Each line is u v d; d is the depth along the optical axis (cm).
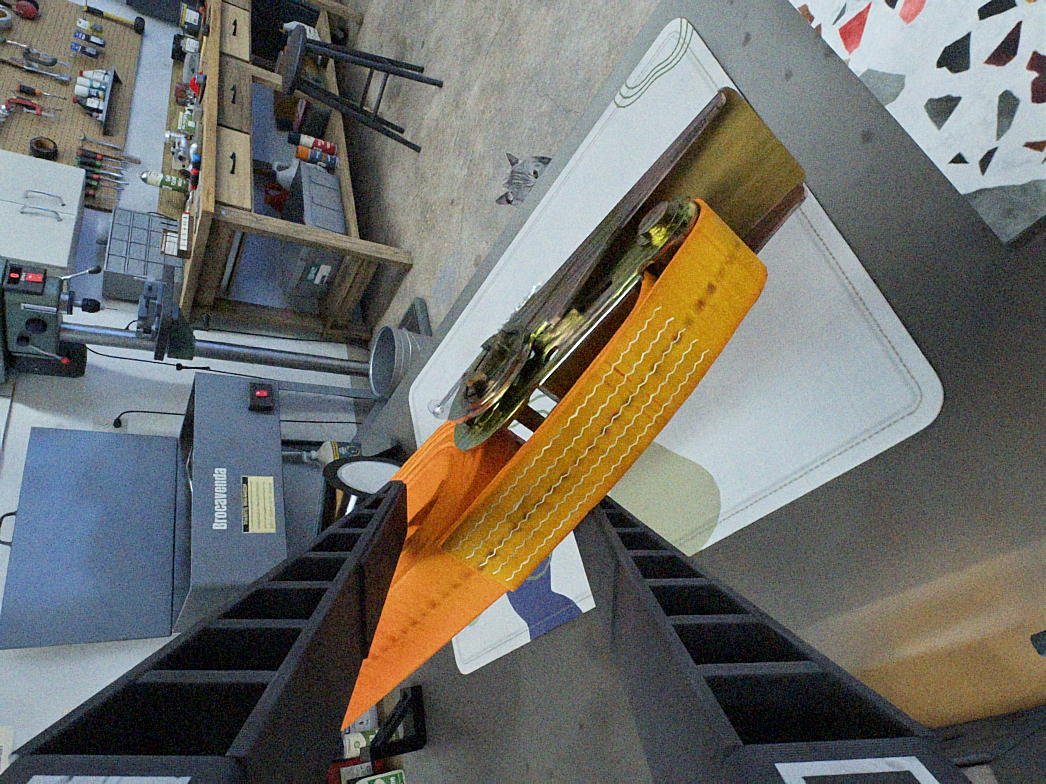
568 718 37.2
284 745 7.5
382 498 16.1
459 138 255.2
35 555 194.7
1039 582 19.0
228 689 7.6
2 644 178.0
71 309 204.6
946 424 21.7
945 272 22.1
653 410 14.8
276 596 10.5
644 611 10.1
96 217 281.5
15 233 230.7
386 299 308.0
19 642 180.6
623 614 11.6
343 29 415.6
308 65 370.9
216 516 187.7
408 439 60.4
